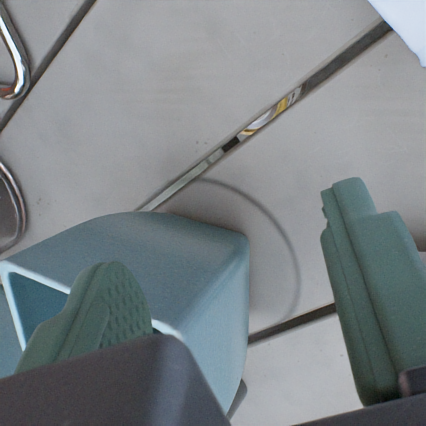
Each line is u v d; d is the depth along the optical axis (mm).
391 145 205
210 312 197
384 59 192
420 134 198
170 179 269
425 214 211
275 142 230
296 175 232
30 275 206
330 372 274
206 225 260
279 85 217
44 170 315
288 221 245
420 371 71
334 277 100
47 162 310
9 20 270
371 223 108
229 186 253
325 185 227
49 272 205
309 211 237
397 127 201
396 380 72
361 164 215
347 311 90
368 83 199
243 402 320
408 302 84
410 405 57
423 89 190
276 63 213
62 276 203
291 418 305
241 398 306
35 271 205
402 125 200
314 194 232
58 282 199
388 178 212
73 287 139
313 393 287
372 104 202
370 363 78
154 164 270
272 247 256
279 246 254
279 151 231
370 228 106
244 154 240
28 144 312
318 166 225
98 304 127
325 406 287
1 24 267
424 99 192
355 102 205
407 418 56
